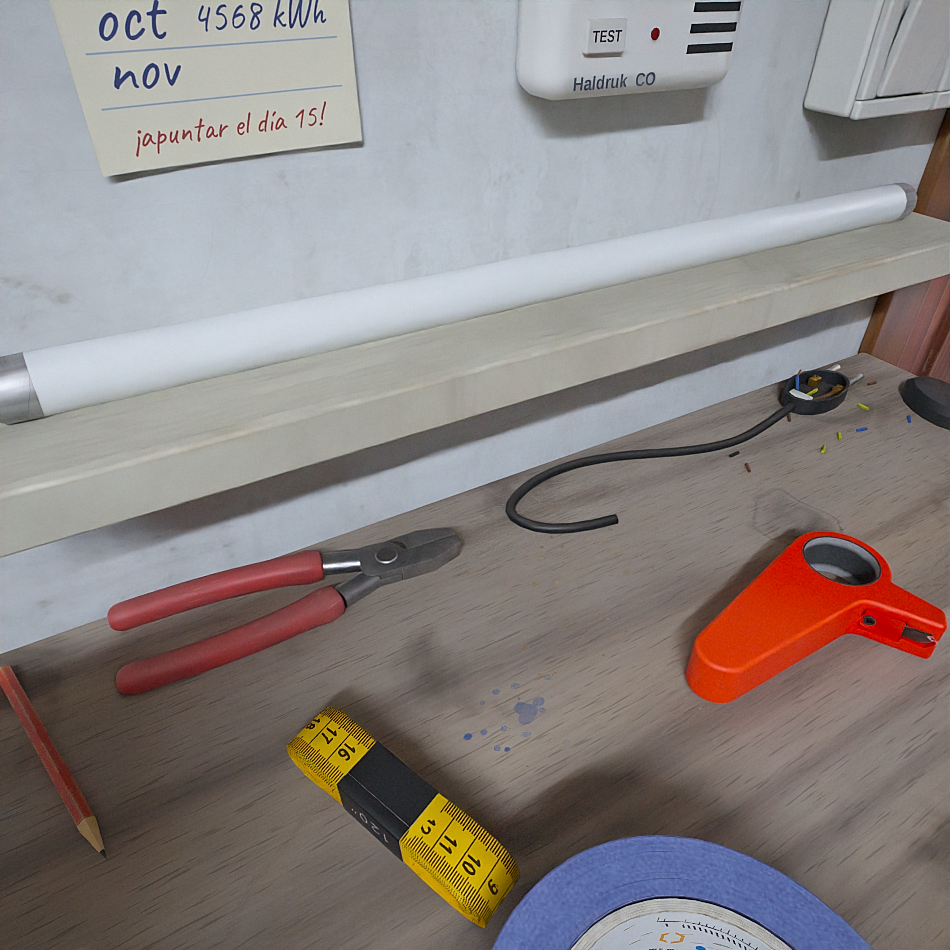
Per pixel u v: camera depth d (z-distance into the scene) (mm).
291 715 319
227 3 270
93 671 336
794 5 414
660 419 546
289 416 277
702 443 504
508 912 257
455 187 360
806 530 431
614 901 213
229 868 267
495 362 318
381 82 316
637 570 400
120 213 289
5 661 339
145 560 374
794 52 432
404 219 354
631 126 397
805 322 582
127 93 268
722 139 437
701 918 213
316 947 247
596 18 316
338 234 340
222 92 284
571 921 208
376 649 350
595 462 477
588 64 326
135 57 264
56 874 264
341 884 263
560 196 396
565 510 440
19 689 320
